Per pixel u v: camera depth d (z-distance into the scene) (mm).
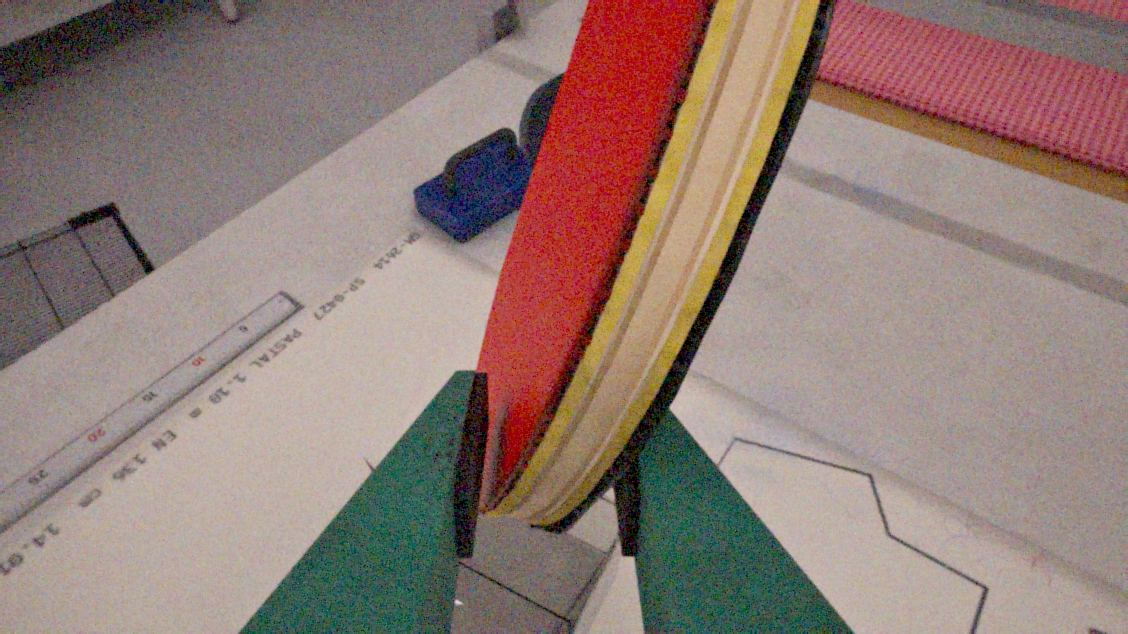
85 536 582
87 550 574
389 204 845
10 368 689
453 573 93
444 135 932
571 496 101
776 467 624
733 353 705
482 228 807
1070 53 661
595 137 112
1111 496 610
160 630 535
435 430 103
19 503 599
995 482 617
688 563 78
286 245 799
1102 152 900
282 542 579
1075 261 789
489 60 1050
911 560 572
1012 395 675
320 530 585
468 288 759
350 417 655
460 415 107
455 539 95
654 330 81
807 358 702
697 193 75
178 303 743
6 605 547
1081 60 660
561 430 89
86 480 614
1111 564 573
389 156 903
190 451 632
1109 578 565
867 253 796
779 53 73
